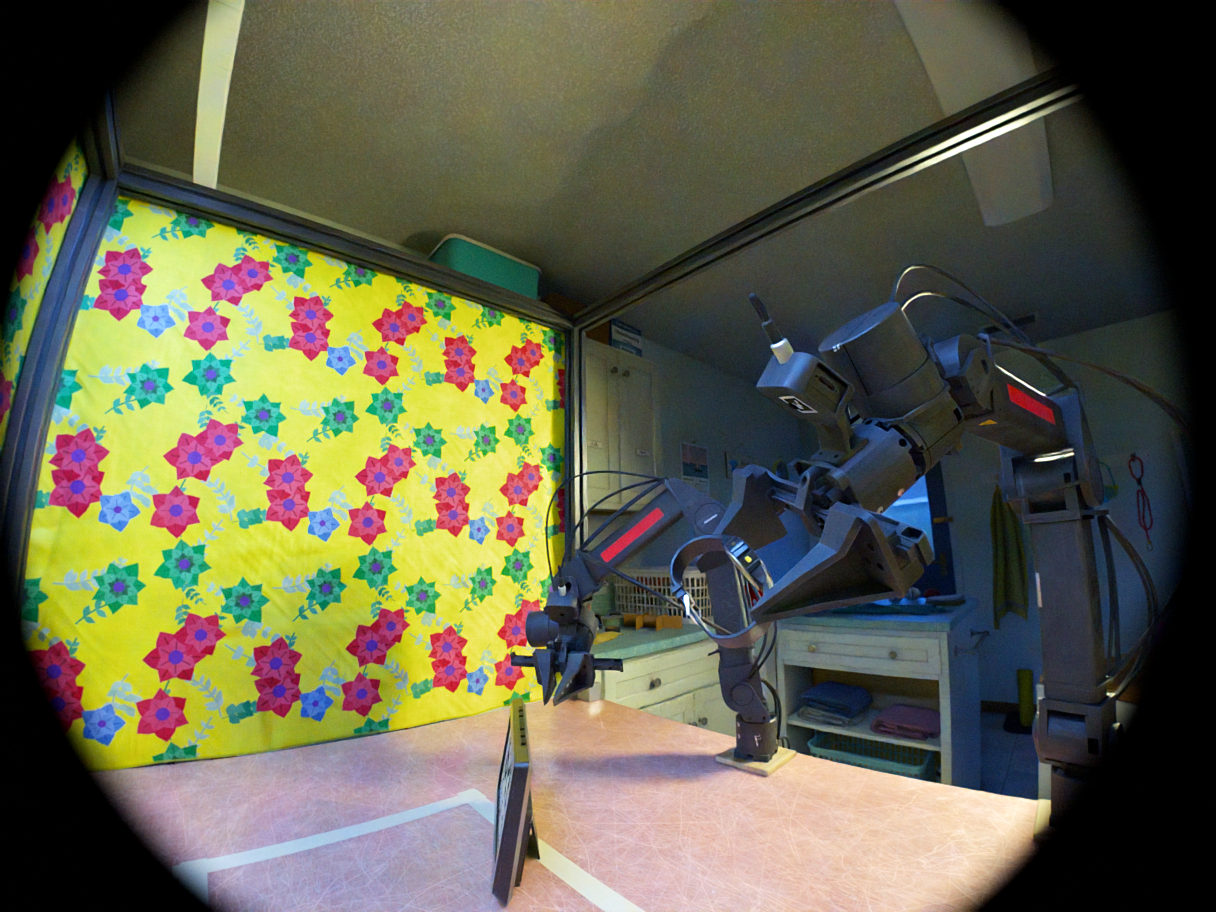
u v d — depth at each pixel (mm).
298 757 638
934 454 293
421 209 1661
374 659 793
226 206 699
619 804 550
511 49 1070
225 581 660
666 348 2941
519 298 1095
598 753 711
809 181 1530
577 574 768
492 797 565
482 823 501
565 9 971
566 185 1576
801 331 2710
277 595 708
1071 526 400
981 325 2540
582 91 1205
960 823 425
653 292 1032
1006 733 2284
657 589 2020
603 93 1212
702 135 1357
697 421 3023
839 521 247
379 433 875
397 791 566
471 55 1080
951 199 1551
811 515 304
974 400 304
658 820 508
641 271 2116
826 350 312
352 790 557
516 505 1051
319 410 809
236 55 985
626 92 1209
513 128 1325
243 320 738
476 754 701
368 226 1732
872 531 230
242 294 742
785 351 285
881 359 288
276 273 785
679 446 2852
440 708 852
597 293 2304
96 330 590
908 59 1041
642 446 2151
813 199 735
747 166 1478
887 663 1648
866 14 939
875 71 1090
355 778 591
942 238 1783
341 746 696
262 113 1173
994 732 2328
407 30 995
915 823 442
